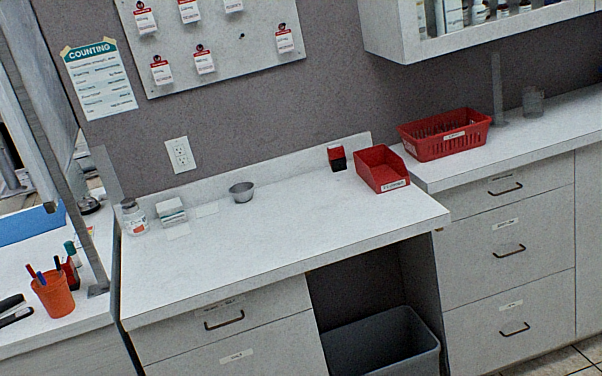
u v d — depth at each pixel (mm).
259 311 1499
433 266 1853
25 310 1492
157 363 1475
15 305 1465
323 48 1818
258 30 1730
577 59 2076
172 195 1844
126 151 1775
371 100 1926
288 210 1715
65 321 1424
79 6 1596
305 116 1885
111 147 1759
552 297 2015
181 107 1769
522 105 2087
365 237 1486
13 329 1440
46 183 1317
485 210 1802
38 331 1408
